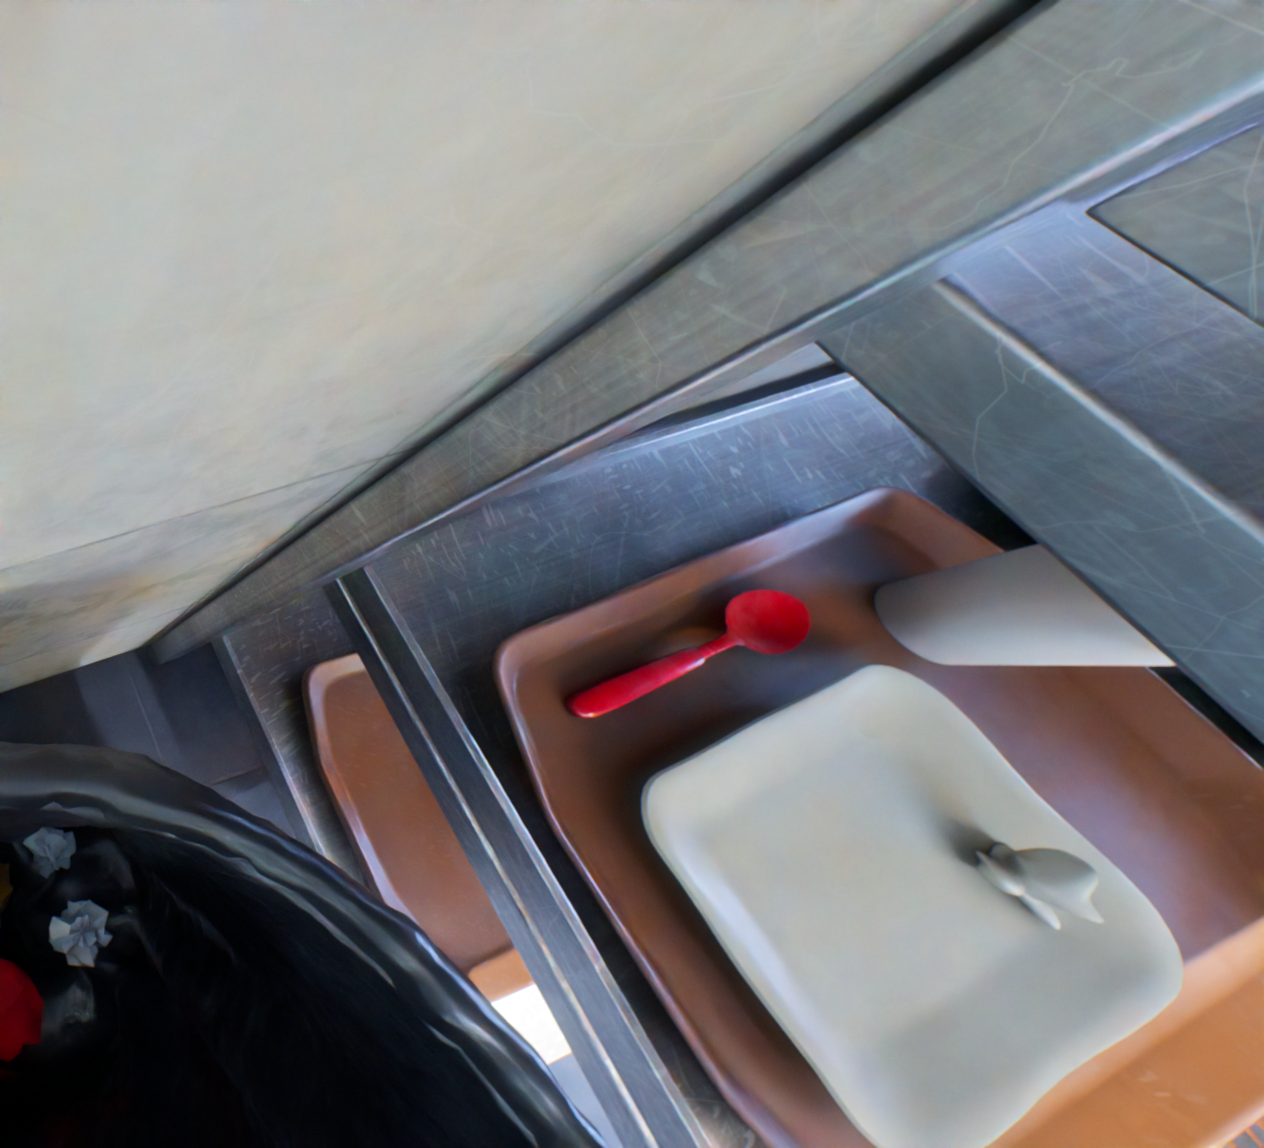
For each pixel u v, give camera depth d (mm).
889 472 398
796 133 109
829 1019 261
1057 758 316
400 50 65
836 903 280
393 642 308
